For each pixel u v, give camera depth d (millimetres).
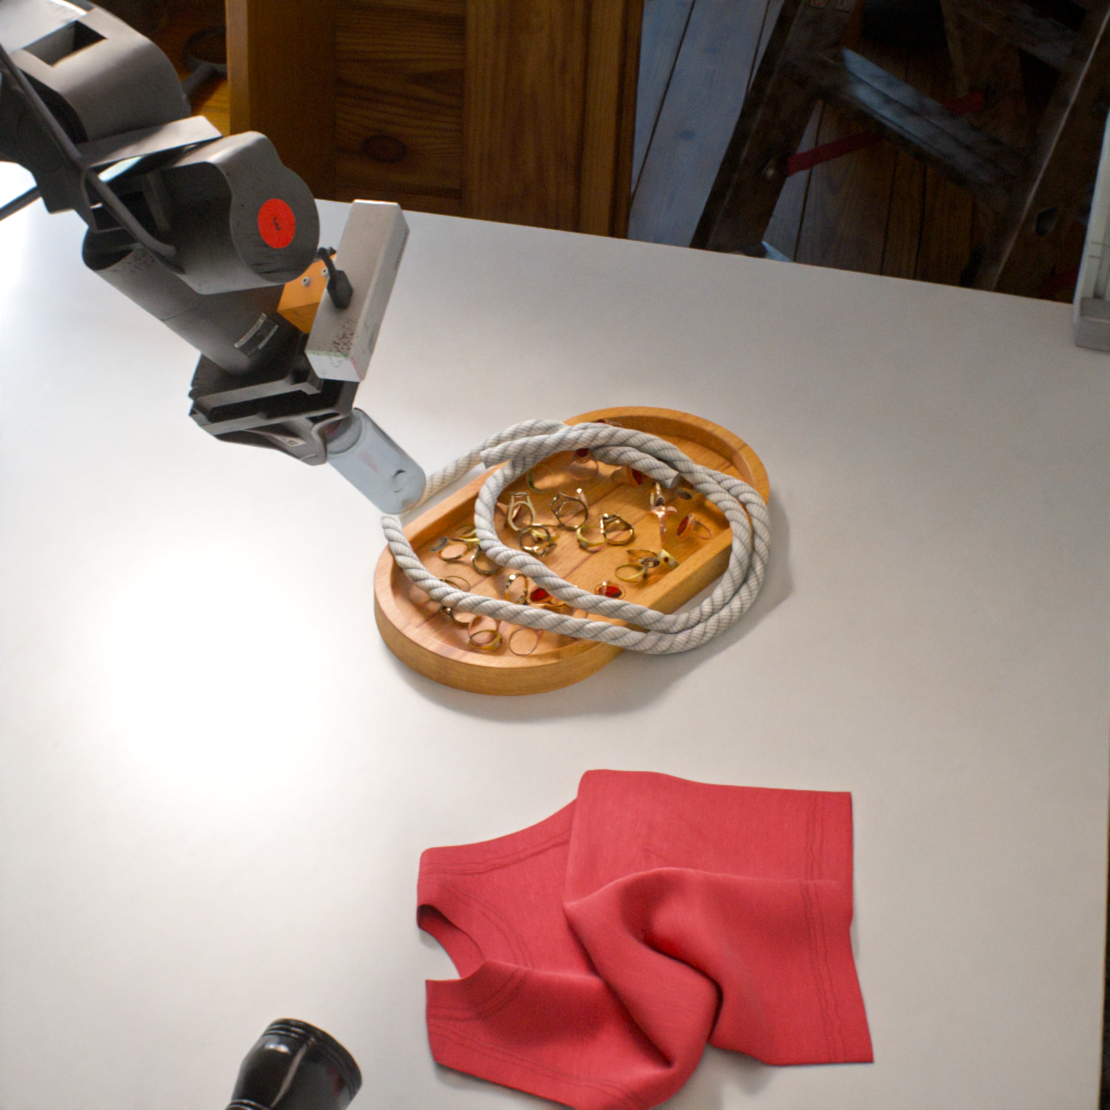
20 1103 1206
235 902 1323
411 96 2303
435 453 1645
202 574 1538
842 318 1793
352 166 2363
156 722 1431
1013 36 2840
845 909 1322
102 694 1448
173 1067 1231
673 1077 1219
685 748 1433
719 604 1519
